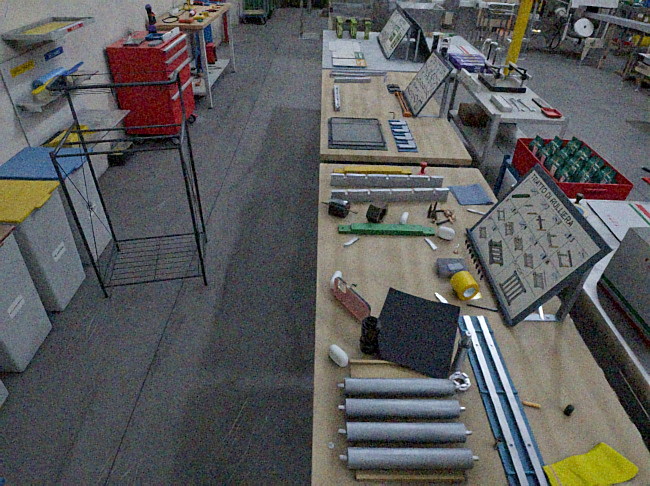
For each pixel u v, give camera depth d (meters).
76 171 2.321
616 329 1.099
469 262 1.400
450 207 1.673
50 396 1.858
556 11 7.183
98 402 1.847
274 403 1.881
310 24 9.194
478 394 0.999
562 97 5.661
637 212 1.683
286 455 1.695
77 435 1.721
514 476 0.841
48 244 2.102
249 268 2.612
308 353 2.110
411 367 1.032
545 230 1.209
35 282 2.124
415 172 1.903
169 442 1.718
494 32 9.319
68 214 2.341
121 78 3.566
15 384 1.897
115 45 3.467
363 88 2.870
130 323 2.222
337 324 1.163
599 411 0.969
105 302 2.336
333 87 2.864
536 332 1.161
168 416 1.810
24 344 1.950
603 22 7.340
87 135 2.801
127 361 2.029
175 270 2.573
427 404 0.922
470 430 0.893
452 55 3.527
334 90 2.746
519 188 1.386
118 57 3.461
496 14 7.369
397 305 1.227
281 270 2.608
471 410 0.965
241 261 2.663
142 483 1.583
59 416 1.784
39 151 2.411
